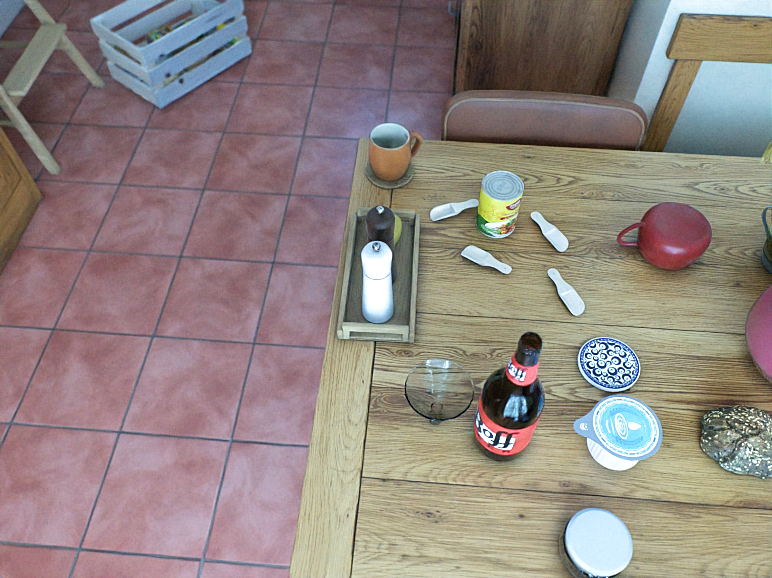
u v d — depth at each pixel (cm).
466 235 125.0
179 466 176.7
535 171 135.3
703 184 133.0
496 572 89.2
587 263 120.9
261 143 253.1
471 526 92.8
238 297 209.9
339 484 96.4
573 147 144.9
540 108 139.7
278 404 187.5
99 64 283.2
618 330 112.3
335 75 278.4
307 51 288.6
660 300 116.0
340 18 303.8
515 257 121.8
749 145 180.6
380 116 262.4
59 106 266.5
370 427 101.8
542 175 134.6
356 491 95.8
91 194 237.0
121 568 161.4
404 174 133.2
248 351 198.0
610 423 94.8
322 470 97.7
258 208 232.8
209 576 160.2
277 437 181.6
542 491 96.0
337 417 102.8
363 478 97.0
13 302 208.8
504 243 123.8
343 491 95.8
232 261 218.6
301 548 91.1
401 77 277.5
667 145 182.9
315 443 100.2
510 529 92.6
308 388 190.5
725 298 116.2
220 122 260.4
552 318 113.7
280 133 256.5
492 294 116.8
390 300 108.8
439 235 125.0
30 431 182.7
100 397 188.9
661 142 179.6
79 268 217.0
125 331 202.3
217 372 193.7
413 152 133.4
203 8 288.2
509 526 92.8
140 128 258.7
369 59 285.1
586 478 96.9
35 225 228.2
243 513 169.3
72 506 170.4
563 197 131.0
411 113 263.5
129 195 236.8
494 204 117.8
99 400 188.3
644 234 117.7
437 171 135.3
